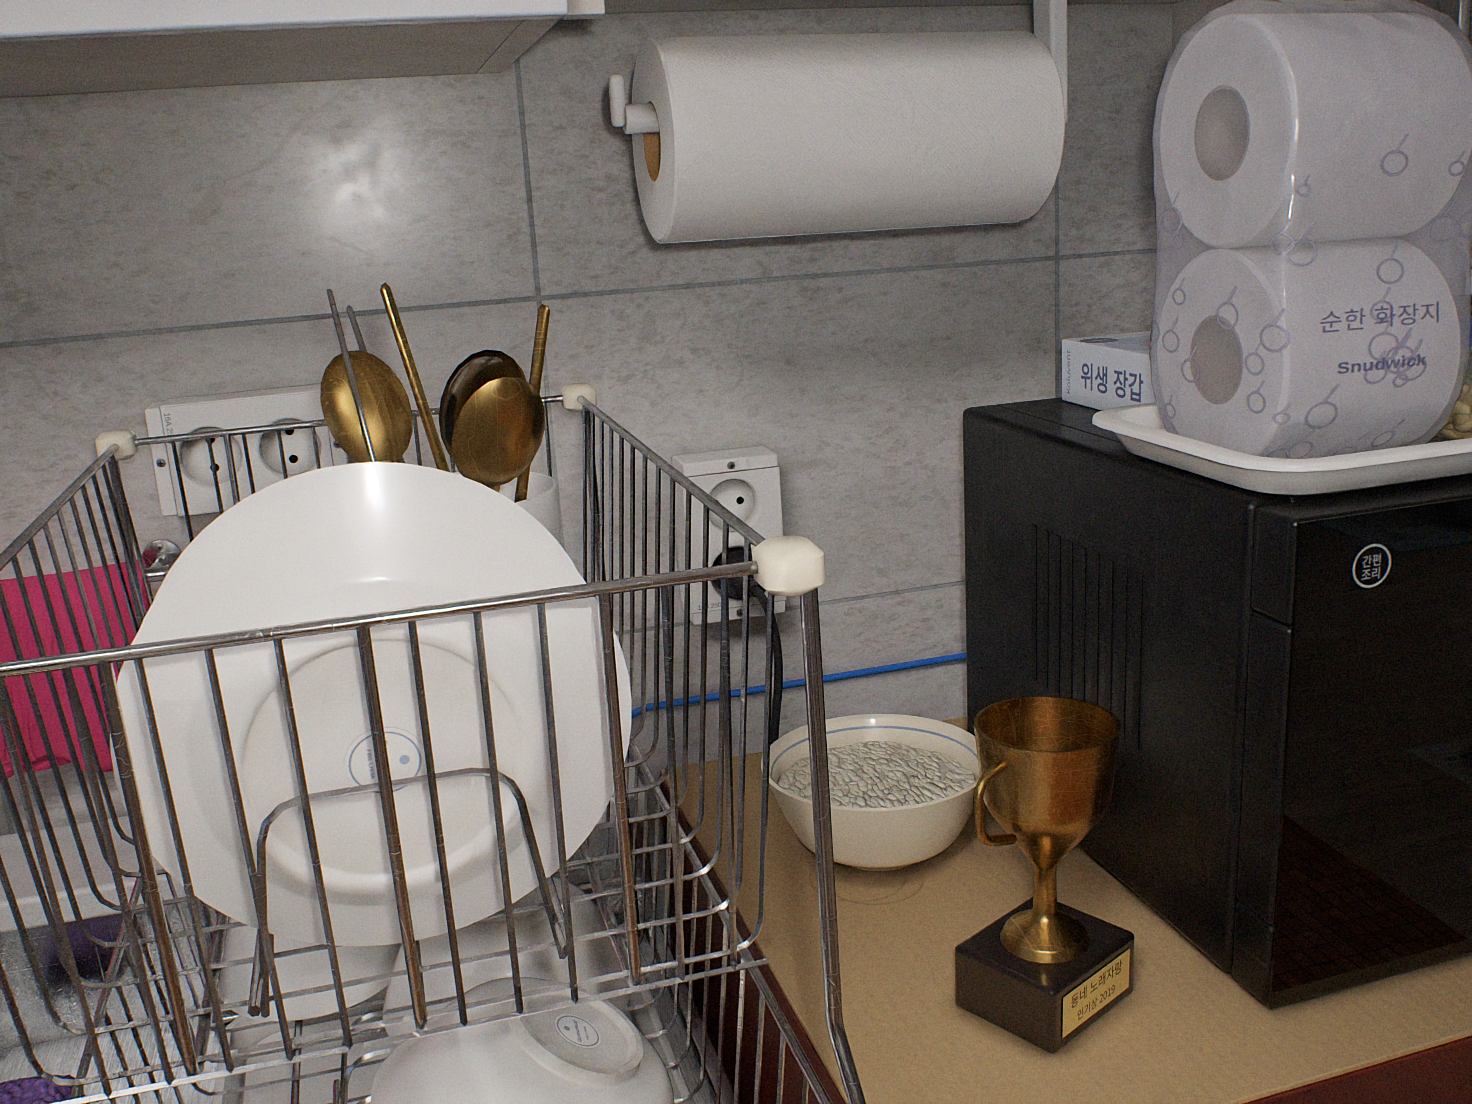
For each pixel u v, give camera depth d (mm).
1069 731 648
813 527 1012
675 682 1010
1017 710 651
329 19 574
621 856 425
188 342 858
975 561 864
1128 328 1048
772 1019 710
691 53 704
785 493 999
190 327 856
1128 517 678
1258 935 612
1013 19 963
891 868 793
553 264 912
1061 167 1000
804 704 1045
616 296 929
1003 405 854
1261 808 598
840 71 718
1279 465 559
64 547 865
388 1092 542
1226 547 600
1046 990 609
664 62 698
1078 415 805
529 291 912
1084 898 748
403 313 892
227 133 836
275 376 878
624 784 419
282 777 419
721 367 962
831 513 1013
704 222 731
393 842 401
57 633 530
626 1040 572
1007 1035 632
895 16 938
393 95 858
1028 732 653
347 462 867
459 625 419
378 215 873
